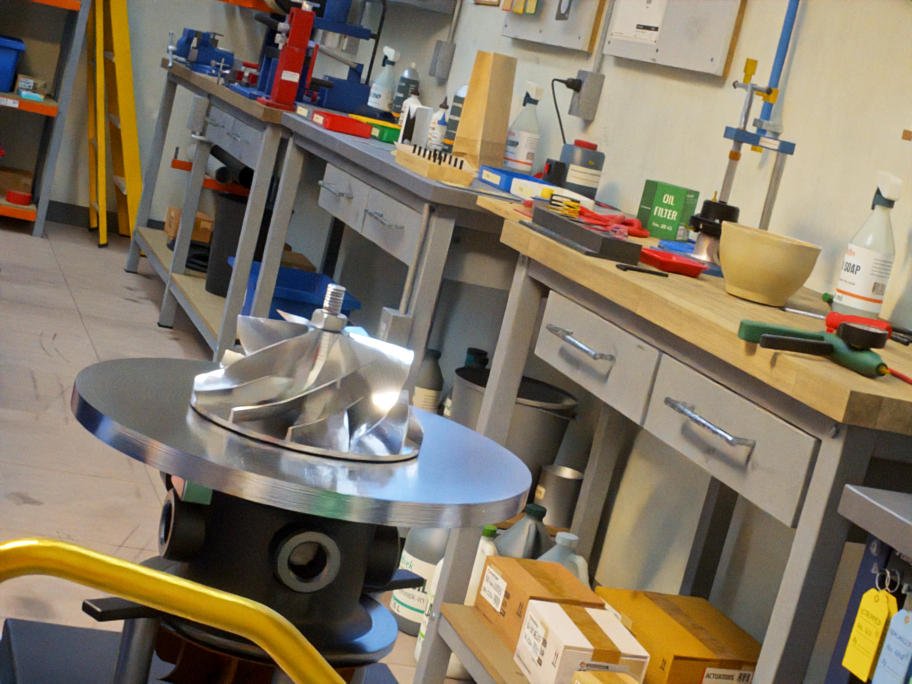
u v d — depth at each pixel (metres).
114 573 0.249
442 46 5.366
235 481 0.469
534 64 4.704
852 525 2.036
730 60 3.599
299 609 0.524
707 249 2.963
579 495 3.754
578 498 3.785
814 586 1.976
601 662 2.656
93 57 7.576
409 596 3.417
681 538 3.459
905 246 2.887
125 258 7.253
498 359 2.995
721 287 2.725
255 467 0.475
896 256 2.908
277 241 4.794
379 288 5.701
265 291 4.817
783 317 2.498
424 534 3.411
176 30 7.768
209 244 6.583
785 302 2.633
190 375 0.571
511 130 4.373
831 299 2.843
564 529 3.767
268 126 4.865
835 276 3.082
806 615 1.982
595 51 4.314
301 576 0.515
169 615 0.516
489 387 3.013
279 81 4.904
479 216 3.488
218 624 0.253
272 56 5.174
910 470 2.044
